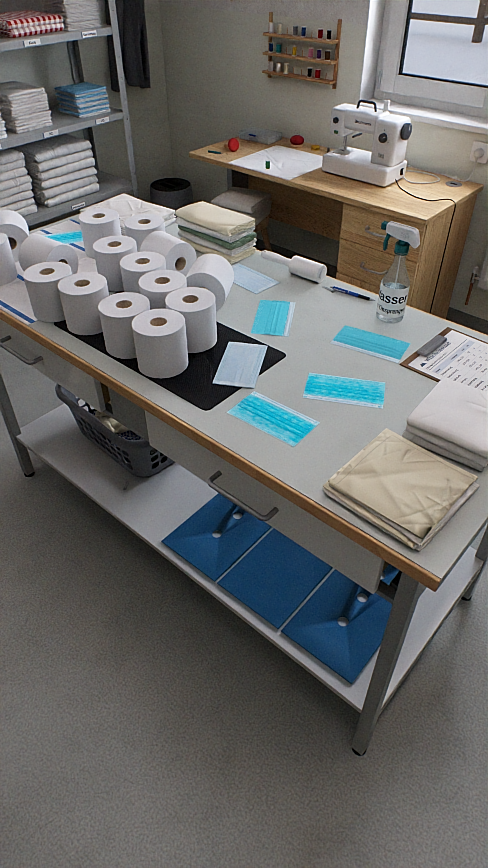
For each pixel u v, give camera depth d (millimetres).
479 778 1541
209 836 1447
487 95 2671
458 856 1414
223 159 3022
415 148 2900
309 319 1545
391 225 1394
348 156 2776
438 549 987
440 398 1196
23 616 1903
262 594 1698
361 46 2826
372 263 2724
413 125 2850
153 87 3700
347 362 1397
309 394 1304
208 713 1670
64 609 1921
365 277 2789
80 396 1579
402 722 1648
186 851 1425
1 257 1650
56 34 2733
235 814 1482
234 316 1558
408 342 1460
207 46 3407
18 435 2233
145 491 2014
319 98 3105
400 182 2753
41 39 2688
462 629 1860
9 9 2898
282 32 3058
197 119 3732
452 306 3199
